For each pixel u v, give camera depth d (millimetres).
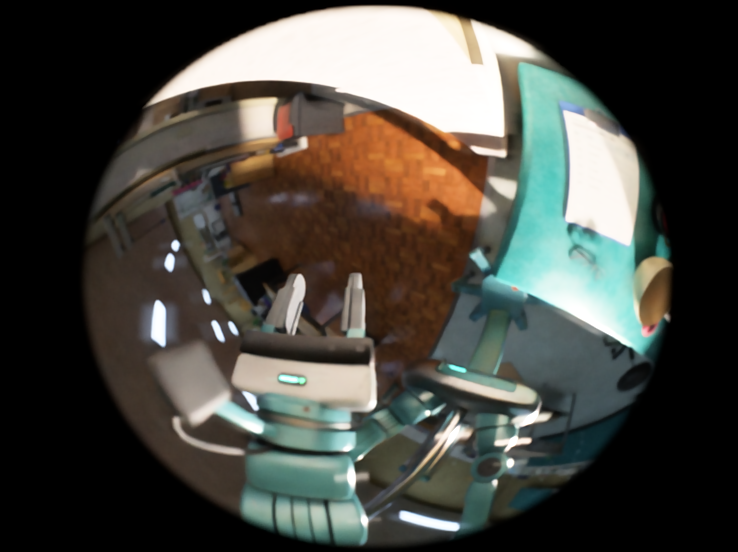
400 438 3035
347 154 1255
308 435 58
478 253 888
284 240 2980
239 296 10197
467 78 65
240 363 89
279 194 2256
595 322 249
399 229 1426
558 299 332
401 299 1906
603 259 191
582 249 233
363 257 1900
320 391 83
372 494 1357
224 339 5411
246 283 3262
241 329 10921
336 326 3725
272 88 1022
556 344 950
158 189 721
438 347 1982
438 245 1290
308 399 78
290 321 151
